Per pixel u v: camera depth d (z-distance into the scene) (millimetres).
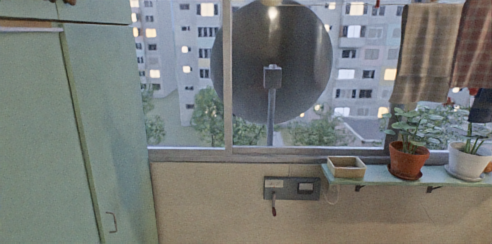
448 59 921
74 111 846
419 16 890
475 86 764
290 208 1547
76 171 842
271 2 899
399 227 1560
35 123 675
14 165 615
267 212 1562
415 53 927
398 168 1306
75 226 839
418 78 976
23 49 637
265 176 1480
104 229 995
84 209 886
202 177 1505
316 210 1545
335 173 1304
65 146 789
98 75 947
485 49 732
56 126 751
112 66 1046
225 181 1507
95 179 933
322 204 1531
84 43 863
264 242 1630
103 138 984
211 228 1612
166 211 1586
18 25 634
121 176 1130
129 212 1212
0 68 578
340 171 1297
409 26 897
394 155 1304
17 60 621
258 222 1586
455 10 877
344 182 1289
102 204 980
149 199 1468
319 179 1449
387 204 1515
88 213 909
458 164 1295
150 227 1487
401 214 1532
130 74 1212
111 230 1048
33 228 672
